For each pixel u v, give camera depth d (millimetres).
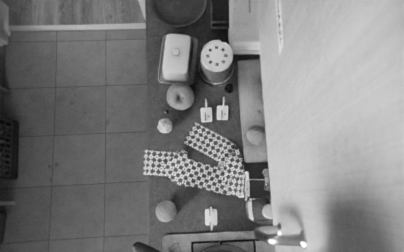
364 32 225
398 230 197
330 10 281
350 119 250
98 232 1968
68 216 1984
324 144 306
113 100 2107
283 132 460
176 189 1111
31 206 1994
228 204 1103
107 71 2140
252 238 1080
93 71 2140
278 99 482
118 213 1987
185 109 1159
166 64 1117
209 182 1113
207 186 1111
